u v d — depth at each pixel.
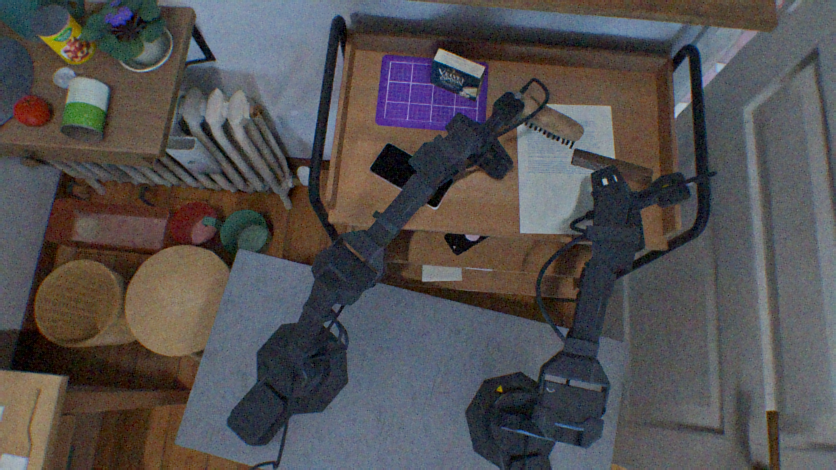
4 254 1.732
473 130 0.972
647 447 1.418
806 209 0.892
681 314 1.305
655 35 1.163
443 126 1.175
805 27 0.918
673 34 1.154
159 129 1.117
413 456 1.189
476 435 1.193
